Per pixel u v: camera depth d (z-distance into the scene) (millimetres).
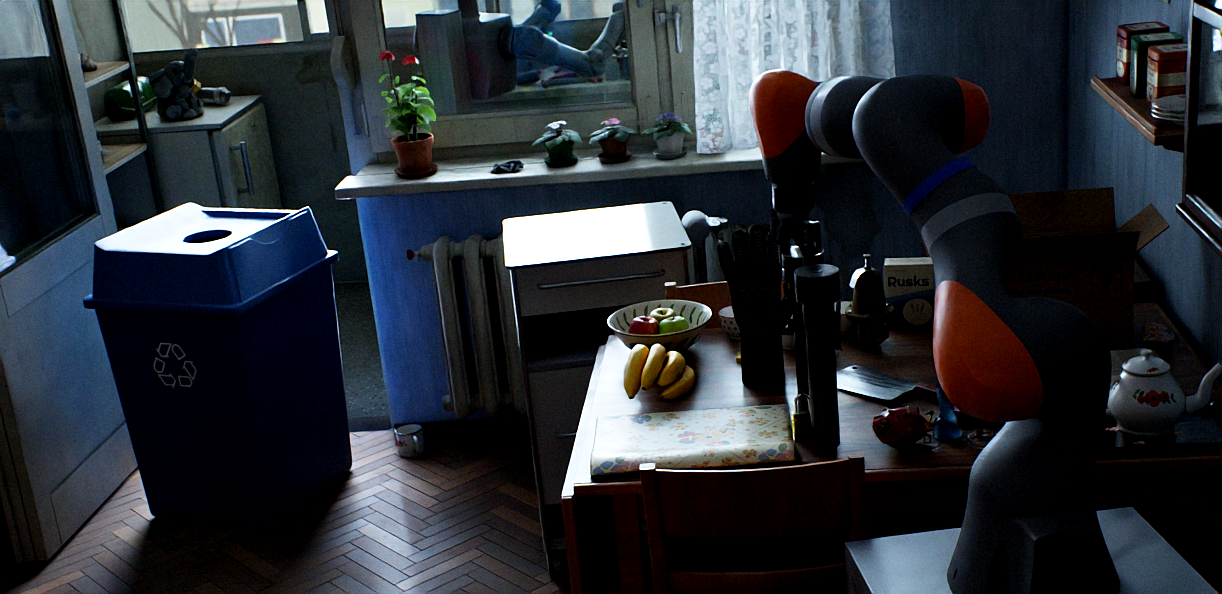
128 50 5782
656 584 2736
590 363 3823
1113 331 3168
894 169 2305
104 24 6350
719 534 2665
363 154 4788
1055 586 2180
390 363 4868
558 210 4660
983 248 2215
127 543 4465
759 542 3115
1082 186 4296
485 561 4145
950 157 2287
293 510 4514
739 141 4632
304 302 4484
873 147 2322
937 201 2269
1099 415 2200
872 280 3245
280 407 4414
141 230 4465
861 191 4571
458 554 4198
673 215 3998
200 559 4321
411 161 4556
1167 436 2771
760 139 2744
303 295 4476
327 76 6422
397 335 4835
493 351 4656
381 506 4529
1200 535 2824
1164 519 3625
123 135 5942
